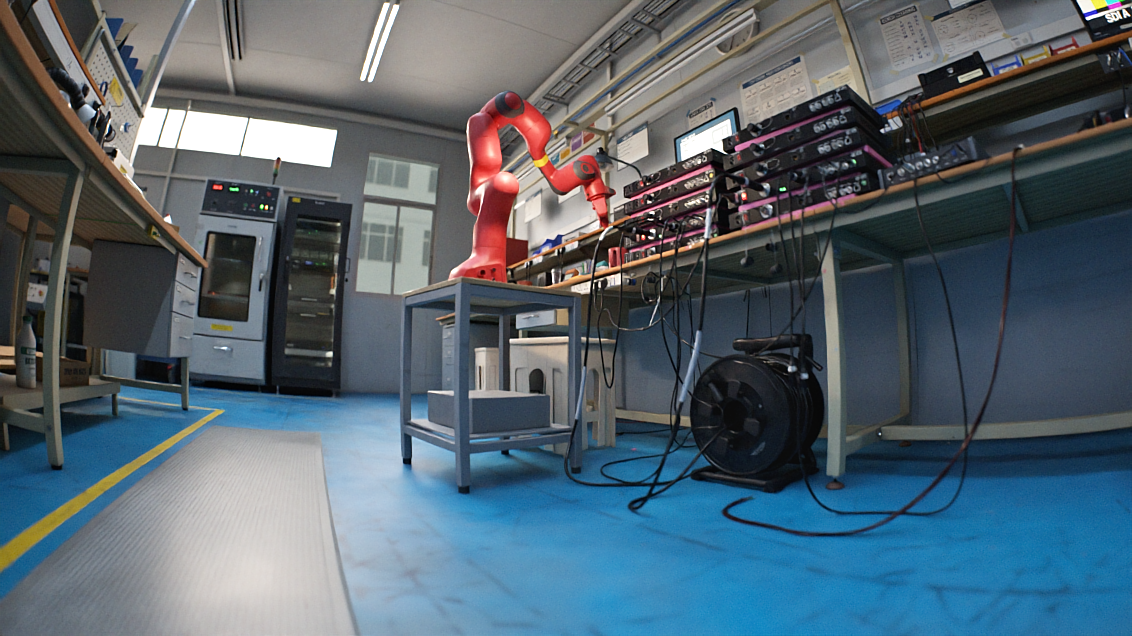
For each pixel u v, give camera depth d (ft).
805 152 3.611
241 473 3.086
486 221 4.851
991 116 3.588
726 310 7.364
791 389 3.801
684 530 2.757
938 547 1.750
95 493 1.585
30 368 1.964
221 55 10.208
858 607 1.427
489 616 1.633
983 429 2.878
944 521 2.055
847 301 5.566
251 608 1.229
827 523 2.527
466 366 3.842
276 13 9.224
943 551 1.684
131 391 5.965
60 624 0.435
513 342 6.048
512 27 11.410
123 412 4.100
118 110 4.459
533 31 11.634
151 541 1.402
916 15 4.608
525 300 4.390
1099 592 0.685
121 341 4.117
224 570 1.455
